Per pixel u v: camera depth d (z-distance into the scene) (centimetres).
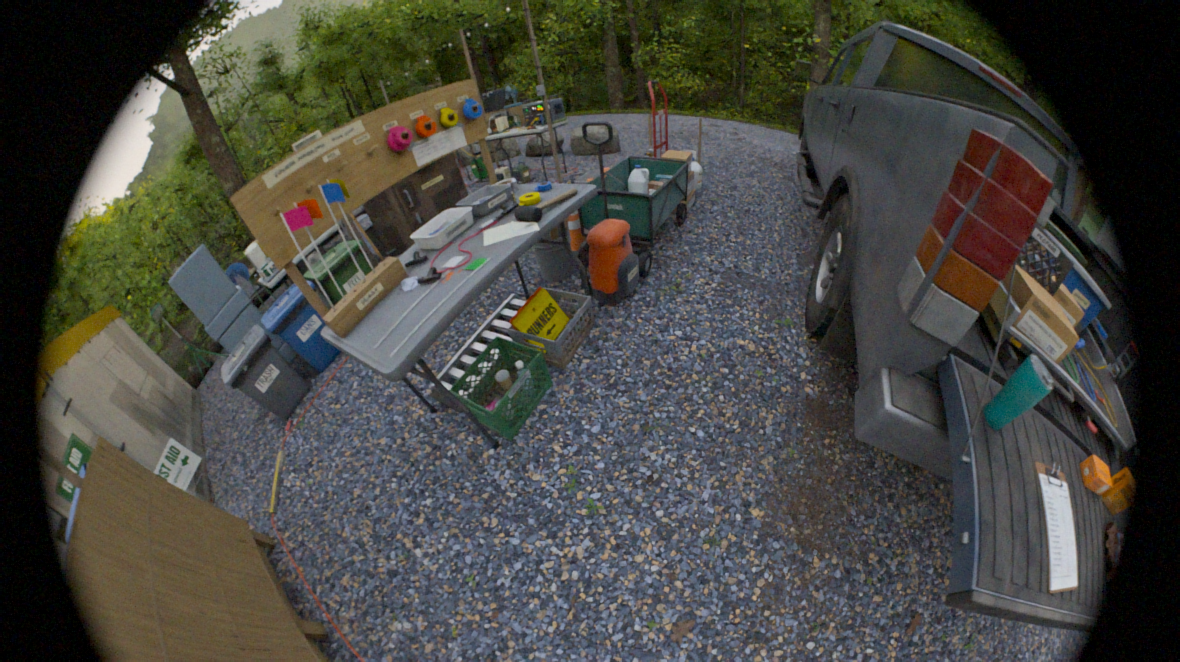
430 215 220.0
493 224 113.2
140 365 114.7
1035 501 20.6
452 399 111.1
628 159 209.4
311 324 173.6
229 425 190.6
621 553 110.6
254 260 245.9
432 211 219.8
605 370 158.1
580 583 106.2
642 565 107.3
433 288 91.9
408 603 105.2
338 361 201.1
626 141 444.6
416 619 101.5
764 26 656.4
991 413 32.2
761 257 201.0
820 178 166.1
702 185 289.2
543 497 127.1
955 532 30.8
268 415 183.7
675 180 182.2
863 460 112.6
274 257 64.6
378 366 75.1
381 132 75.8
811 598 87.7
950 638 54.5
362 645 92.8
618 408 146.0
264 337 140.8
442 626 99.9
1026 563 16.3
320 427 166.3
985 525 24.8
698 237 223.3
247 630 52.4
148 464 81.6
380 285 92.4
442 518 126.3
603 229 150.8
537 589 105.9
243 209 47.6
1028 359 21.5
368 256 233.0
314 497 137.4
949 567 72.6
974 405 36.7
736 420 134.2
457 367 169.7
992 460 29.5
